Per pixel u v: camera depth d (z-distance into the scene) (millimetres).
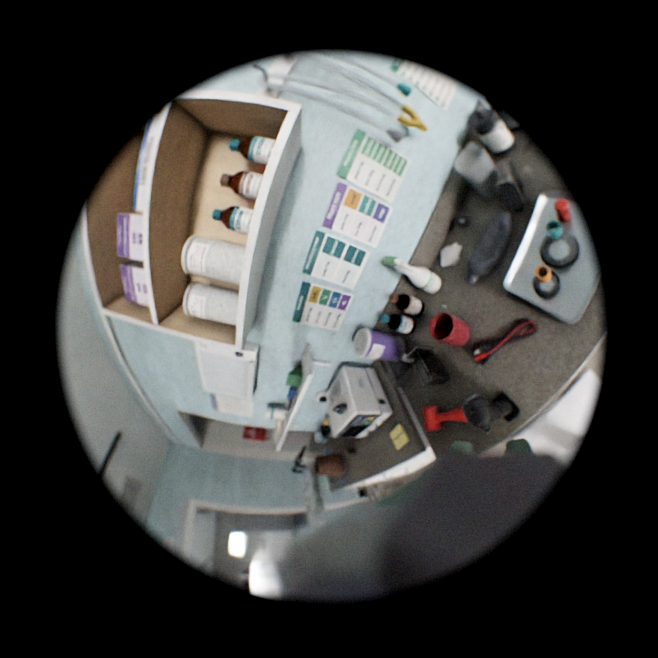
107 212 197
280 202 401
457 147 335
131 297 337
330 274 568
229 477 1310
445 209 458
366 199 441
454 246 473
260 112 176
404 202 458
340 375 750
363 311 680
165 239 301
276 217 429
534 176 185
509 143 202
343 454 875
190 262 330
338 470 757
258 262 397
